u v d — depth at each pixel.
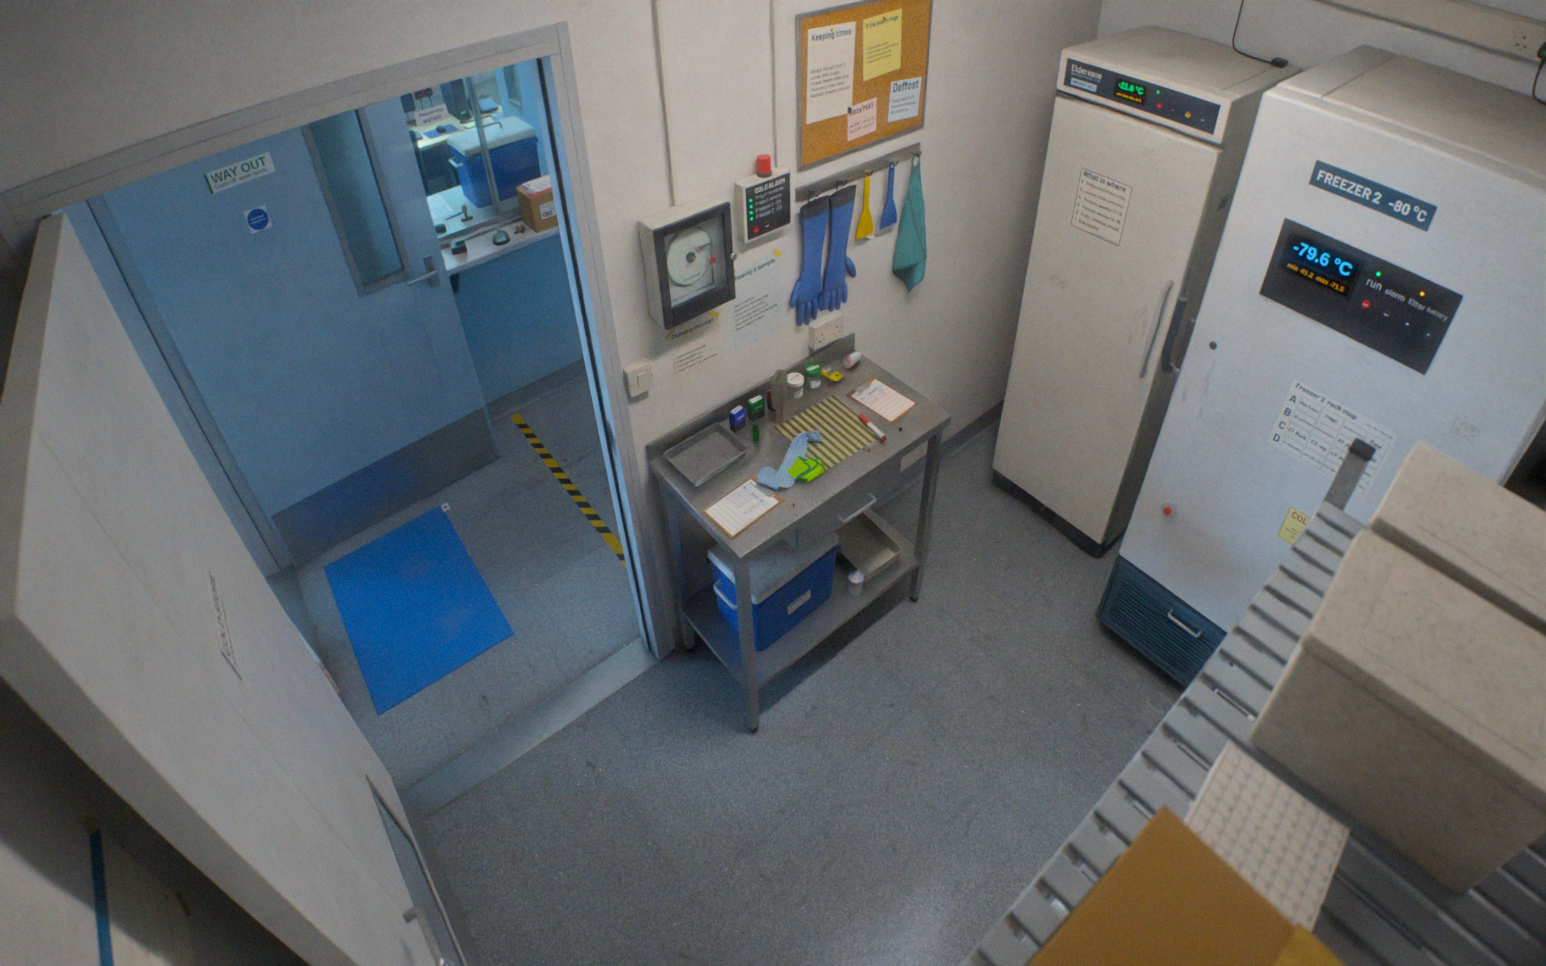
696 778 2.614
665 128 1.946
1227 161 2.261
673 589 2.844
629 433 2.338
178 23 1.190
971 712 2.768
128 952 0.702
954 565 3.285
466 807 2.538
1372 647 0.647
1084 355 2.892
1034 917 0.658
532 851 2.428
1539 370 1.470
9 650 0.544
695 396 2.467
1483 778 0.571
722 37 1.934
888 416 2.572
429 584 3.270
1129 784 0.745
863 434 2.513
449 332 3.385
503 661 2.980
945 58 2.509
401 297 3.160
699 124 2.012
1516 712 0.583
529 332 4.018
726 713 2.799
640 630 3.025
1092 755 2.618
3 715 0.678
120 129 1.200
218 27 1.234
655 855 2.419
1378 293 1.709
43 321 0.891
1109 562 3.264
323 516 3.327
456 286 3.576
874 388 2.688
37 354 0.830
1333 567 0.936
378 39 1.425
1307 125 1.704
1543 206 1.360
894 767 2.623
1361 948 0.905
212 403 2.793
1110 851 0.697
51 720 0.590
